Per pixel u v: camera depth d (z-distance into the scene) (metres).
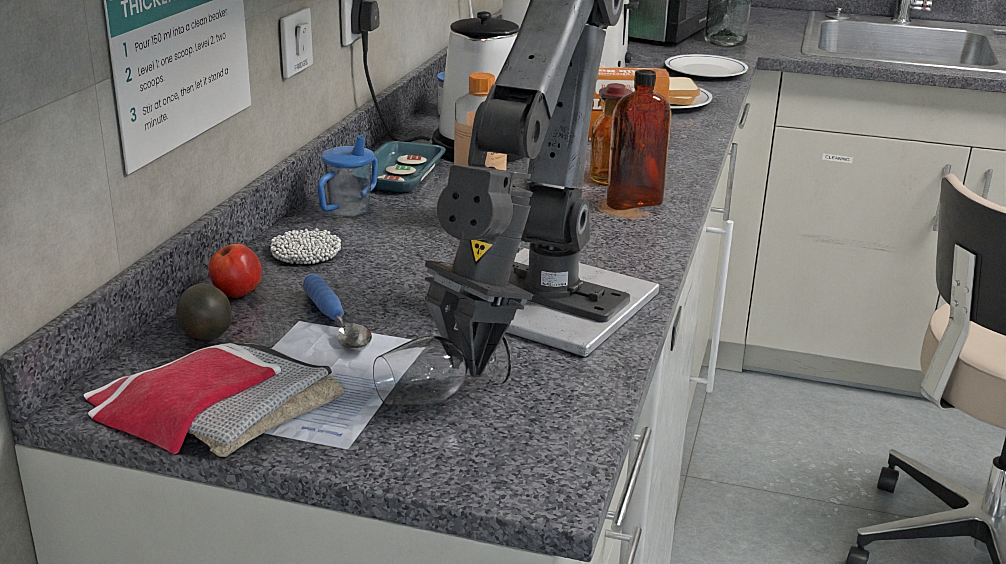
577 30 1.223
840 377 3.034
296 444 1.128
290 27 1.620
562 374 1.269
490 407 1.202
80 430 1.141
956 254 2.030
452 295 1.190
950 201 2.031
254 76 1.559
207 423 1.103
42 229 1.165
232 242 1.526
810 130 2.716
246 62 1.519
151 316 1.355
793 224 2.825
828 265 2.844
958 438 2.813
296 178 1.691
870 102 2.648
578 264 1.398
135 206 1.324
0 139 1.085
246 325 1.356
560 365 1.288
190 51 1.379
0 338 1.126
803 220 2.813
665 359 1.532
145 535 1.168
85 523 1.187
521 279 1.437
